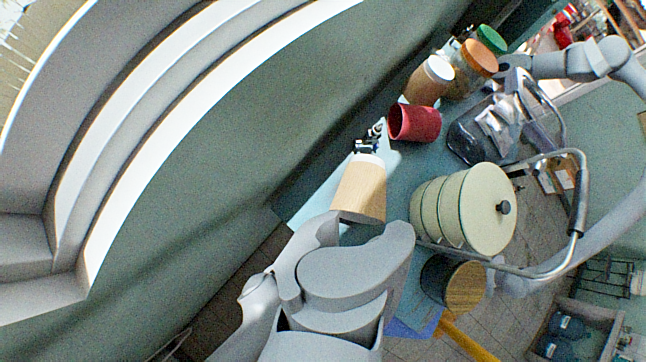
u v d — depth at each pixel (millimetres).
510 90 182
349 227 358
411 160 380
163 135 93
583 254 118
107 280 91
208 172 140
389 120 385
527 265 988
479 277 245
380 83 434
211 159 131
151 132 93
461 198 202
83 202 70
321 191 369
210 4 85
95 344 102
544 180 1023
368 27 158
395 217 361
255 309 206
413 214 334
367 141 334
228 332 948
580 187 76
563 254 158
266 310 207
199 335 935
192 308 585
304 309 83
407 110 312
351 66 211
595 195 644
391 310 113
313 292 80
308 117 233
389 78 482
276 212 363
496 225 187
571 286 883
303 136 275
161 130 93
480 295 239
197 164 121
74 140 70
